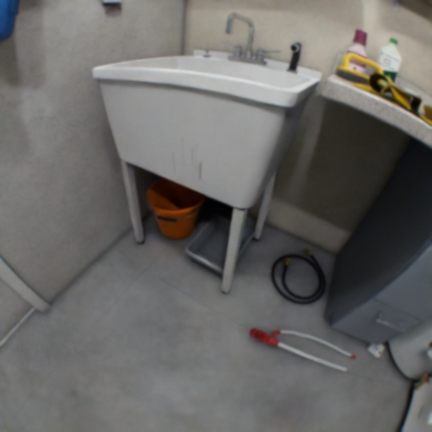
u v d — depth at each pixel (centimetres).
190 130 48.6
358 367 68.1
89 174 77.3
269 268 106.5
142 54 70.6
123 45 61.0
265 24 64.9
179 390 63.1
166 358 71.7
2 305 58.7
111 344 72.4
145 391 61.1
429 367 45.3
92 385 58.7
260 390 64.4
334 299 85.8
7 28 19.0
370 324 61.7
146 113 51.8
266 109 36.4
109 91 52.7
